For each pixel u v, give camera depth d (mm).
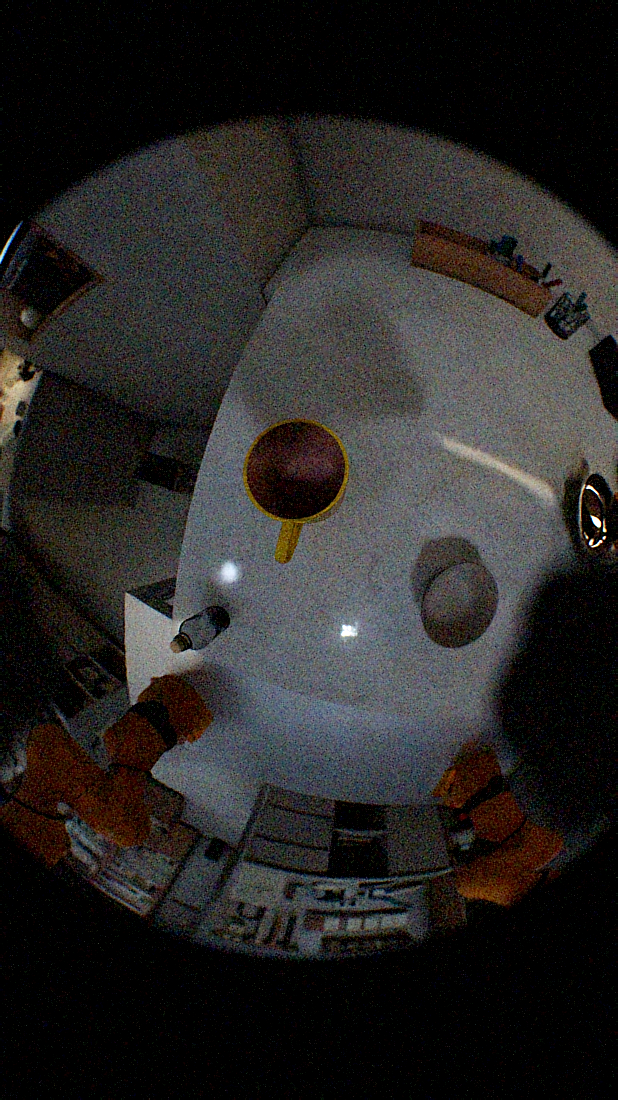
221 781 1422
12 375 608
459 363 245
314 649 291
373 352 265
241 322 380
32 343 257
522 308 197
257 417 292
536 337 207
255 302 314
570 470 219
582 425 204
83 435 847
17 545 1721
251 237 175
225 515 303
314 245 264
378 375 266
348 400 274
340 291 265
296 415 284
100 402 869
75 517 1540
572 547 223
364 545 277
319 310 273
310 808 893
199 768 1450
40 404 522
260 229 173
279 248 244
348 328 268
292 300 278
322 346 275
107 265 136
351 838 682
